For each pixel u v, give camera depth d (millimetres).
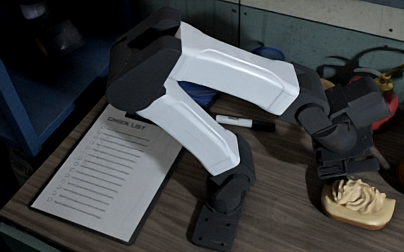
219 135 724
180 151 970
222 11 1087
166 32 608
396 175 899
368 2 908
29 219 881
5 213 893
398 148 949
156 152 970
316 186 898
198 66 598
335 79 1074
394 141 962
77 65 1168
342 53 1016
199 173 933
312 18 990
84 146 992
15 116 921
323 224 842
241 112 1041
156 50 559
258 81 626
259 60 636
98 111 1067
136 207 882
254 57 635
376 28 939
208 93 1068
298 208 867
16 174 1270
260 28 1071
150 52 565
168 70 577
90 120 1049
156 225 858
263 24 1059
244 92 640
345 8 939
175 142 986
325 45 1022
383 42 953
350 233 827
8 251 1798
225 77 618
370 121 691
